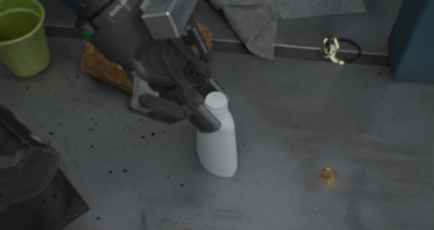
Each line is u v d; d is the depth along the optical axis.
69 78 0.682
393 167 0.589
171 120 0.456
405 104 0.648
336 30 0.738
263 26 0.720
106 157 0.601
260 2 0.744
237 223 0.546
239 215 0.551
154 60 0.437
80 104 0.653
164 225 0.545
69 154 0.604
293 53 0.710
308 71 0.687
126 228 0.543
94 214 0.554
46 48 0.675
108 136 0.620
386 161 0.594
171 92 0.458
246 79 0.678
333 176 0.582
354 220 0.546
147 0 0.398
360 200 0.562
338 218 0.548
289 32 0.736
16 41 0.607
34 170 0.443
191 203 0.561
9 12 0.670
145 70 0.425
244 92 0.664
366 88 0.666
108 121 0.635
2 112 0.456
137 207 0.559
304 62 0.697
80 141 0.616
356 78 0.678
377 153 0.601
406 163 0.592
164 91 0.466
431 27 0.587
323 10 0.760
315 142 0.612
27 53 0.642
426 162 0.593
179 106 0.446
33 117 0.640
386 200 0.561
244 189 0.572
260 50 0.706
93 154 0.604
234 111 0.644
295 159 0.597
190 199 0.564
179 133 0.622
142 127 0.629
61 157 0.601
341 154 0.601
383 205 0.558
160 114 0.436
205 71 0.490
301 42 0.722
